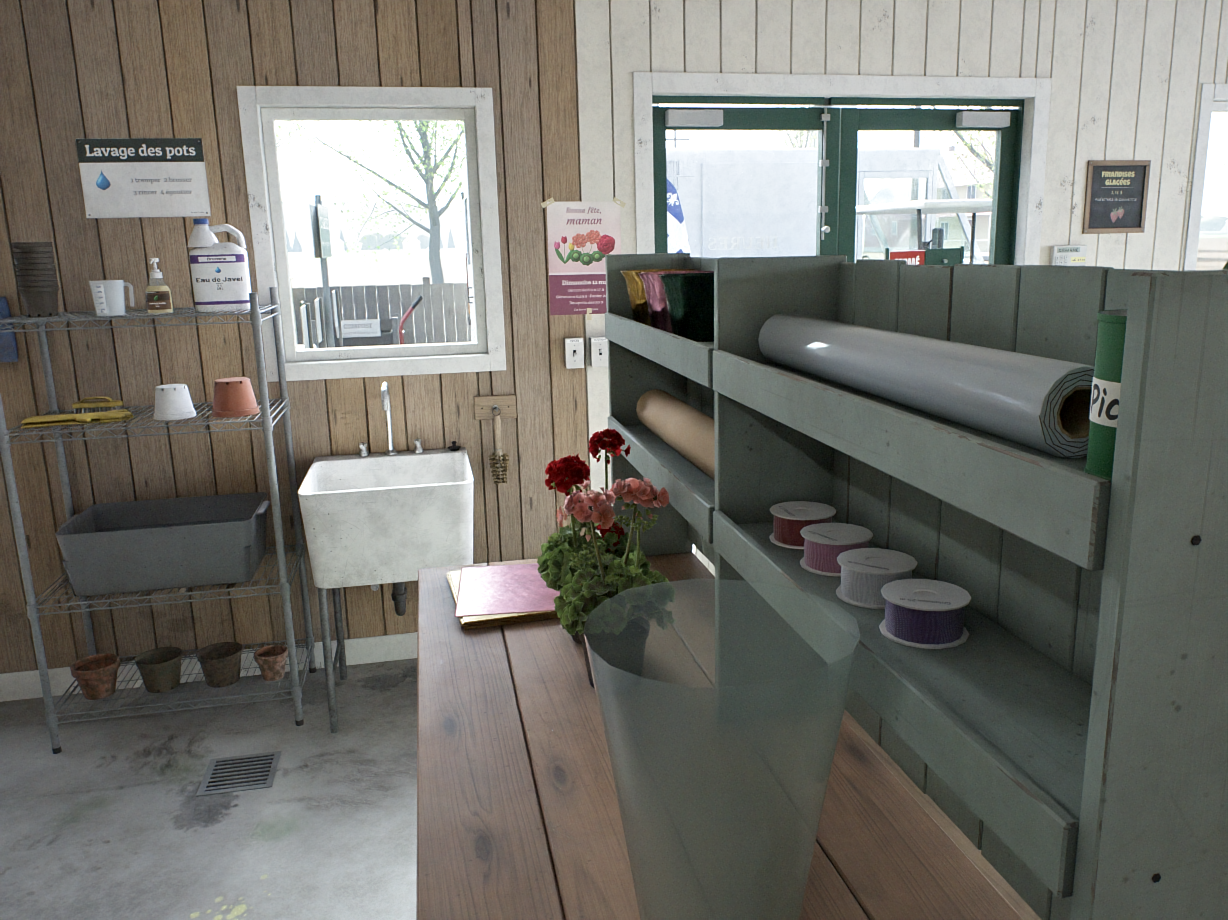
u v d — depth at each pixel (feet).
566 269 11.911
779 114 12.365
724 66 11.788
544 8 11.214
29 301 9.746
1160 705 1.852
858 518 4.158
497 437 11.953
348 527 10.143
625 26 11.446
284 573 10.450
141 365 11.129
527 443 12.285
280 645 11.149
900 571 3.285
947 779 2.406
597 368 12.267
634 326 5.642
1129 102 13.018
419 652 5.427
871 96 12.378
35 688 11.635
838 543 3.603
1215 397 1.727
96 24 10.303
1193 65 13.100
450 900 3.354
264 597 12.004
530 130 11.474
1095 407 2.058
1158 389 1.698
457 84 11.194
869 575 3.307
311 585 12.095
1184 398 1.713
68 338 10.912
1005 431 2.435
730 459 4.265
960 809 3.476
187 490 11.535
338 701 11.416
